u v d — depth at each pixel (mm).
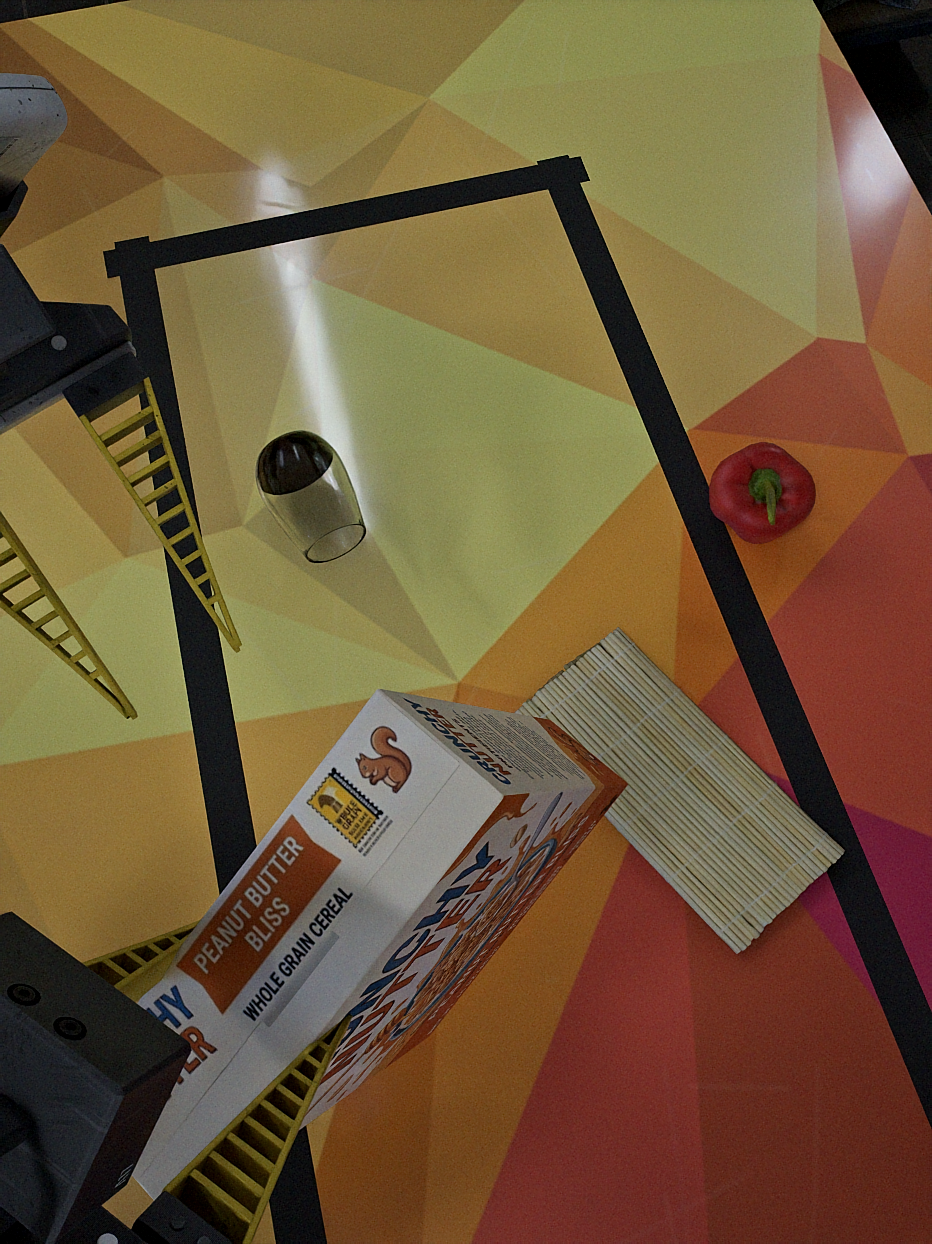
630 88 1174
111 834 864
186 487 984
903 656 925
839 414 1017
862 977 825
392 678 915
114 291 1067
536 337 1049
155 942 433
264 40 1199
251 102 1164
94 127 1149
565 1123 786
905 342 1049
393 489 984
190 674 916
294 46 1196
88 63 1184
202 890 848
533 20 1213
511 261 1084
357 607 940
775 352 1044
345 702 907
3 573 951
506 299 1066
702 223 1104
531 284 1073
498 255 1087
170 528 968
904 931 838
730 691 912
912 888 851
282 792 878
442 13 1216
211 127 1150
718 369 1036
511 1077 797
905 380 1032
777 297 1069
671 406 1019
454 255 1086
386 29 1206
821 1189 770
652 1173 774
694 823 861
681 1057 803
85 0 2382
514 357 1040
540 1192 769
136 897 845
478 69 1184
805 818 862
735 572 954
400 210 1108
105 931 836
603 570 955
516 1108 790
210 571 466
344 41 1199
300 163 1131
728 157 1137
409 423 1011
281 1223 761
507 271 1079
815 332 1053
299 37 1201
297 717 902
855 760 890
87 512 974
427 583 949
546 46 1197
